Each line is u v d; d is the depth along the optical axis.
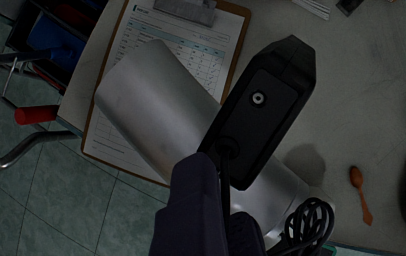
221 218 0.083
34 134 0.373
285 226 0.206
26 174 0.816
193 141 0.204
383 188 0.523
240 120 0.129
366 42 0.586
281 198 0.221
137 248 0.930
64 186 0.883
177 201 0.077
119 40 0.435
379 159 0.535
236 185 0.129
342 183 0.503
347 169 0.513
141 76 0.200
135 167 0.394
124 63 0.196
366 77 0.568
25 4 0.603
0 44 0.896
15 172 0.792
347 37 0.576
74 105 0.383
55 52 0.591
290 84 0.132
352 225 0.487
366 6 0.605
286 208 0.219
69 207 0.864
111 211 0.939
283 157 0.485
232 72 0.491
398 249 0.497
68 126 0.369
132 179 1.017
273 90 0.131
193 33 0.484
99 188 0.948
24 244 0.703
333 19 0.576
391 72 0.586
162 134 0.195
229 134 0.128
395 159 0.544
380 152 0.539
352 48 0.574
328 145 0.514
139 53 0.207
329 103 0.534
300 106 0.133
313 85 0.136
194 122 0.210
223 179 0.108
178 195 0.085
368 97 0.559
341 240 0.473
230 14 0.514
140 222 0.974
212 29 0.497
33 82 0.938
